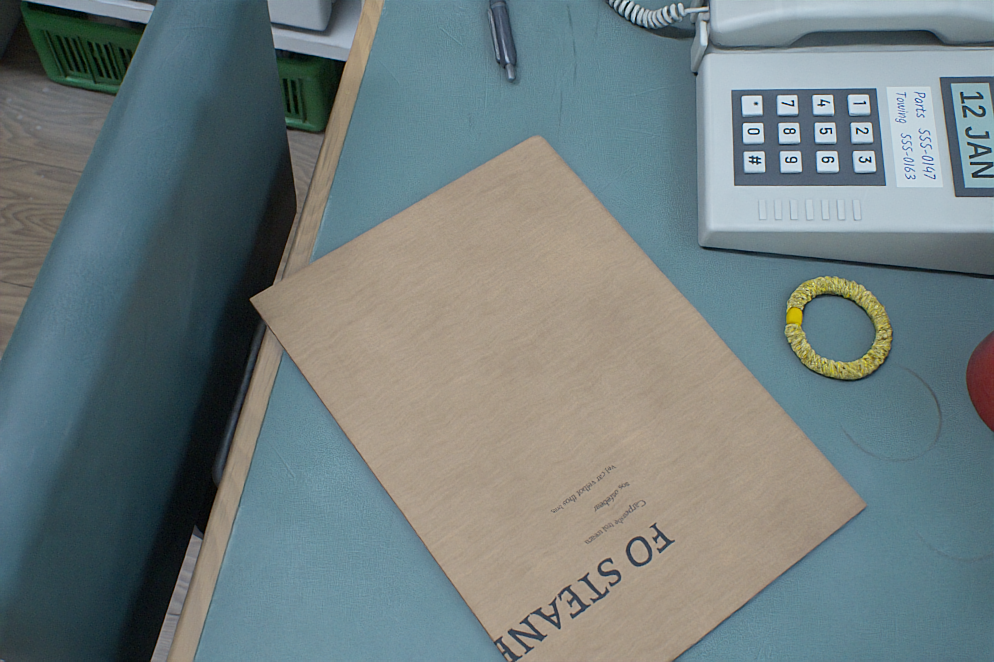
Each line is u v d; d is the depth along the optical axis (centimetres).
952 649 59.2
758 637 58.7
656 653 57.6
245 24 59.7
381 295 65.5
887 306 68.1
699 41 72.4
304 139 159.4
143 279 52.1
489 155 70.9
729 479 62.0
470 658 57.2
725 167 68.4
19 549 45.1
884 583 60.5
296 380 63.2
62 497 47.6
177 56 55.4
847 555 61.0
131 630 61.9
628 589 58.9
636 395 63.8
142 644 64.7
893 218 65.6
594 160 71.3
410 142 70.9
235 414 67.9
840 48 72.7
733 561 60.0
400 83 72.9
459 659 57.1
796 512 61.5
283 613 57.5
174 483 64.4
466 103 72.5
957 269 68.7
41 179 153.4
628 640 57.7
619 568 59.4
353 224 67.9
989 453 64.3
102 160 52.6
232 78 59.4
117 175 52.0
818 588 60.1
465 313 65.4
